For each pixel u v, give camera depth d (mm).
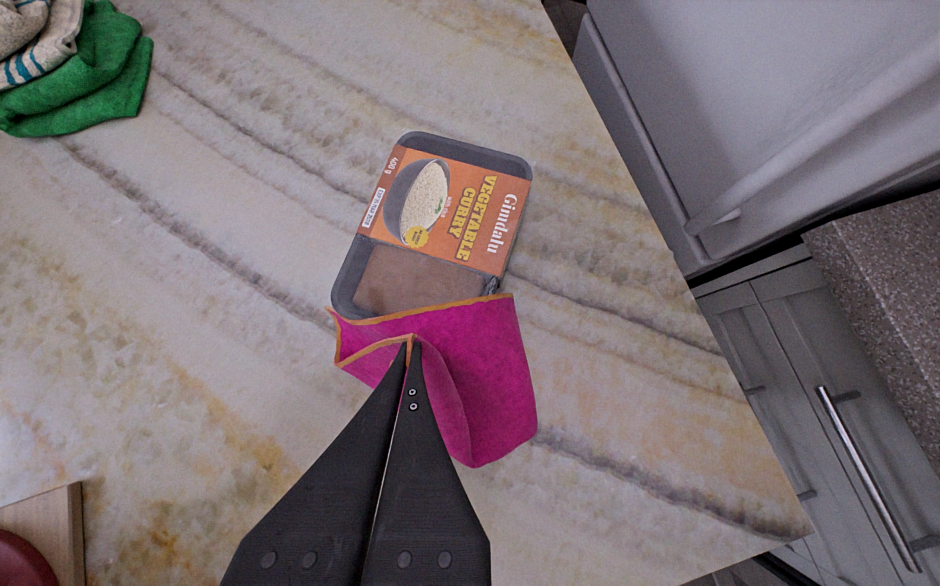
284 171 362
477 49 389
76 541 279
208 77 398
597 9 600
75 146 383
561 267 323
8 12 328
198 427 303
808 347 448
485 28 396
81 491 295
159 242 349
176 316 329
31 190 371
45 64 350
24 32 341
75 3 382
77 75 355
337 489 117
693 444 281
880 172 285
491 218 292
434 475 121
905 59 210
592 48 651
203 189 362
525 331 310
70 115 375
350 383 306
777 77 341
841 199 326
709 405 288
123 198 364
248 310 327
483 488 281
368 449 130
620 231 329
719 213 390
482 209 295
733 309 556
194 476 293
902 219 335
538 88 373
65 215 362
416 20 404
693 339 301
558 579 263
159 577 276
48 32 357
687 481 275
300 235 343
